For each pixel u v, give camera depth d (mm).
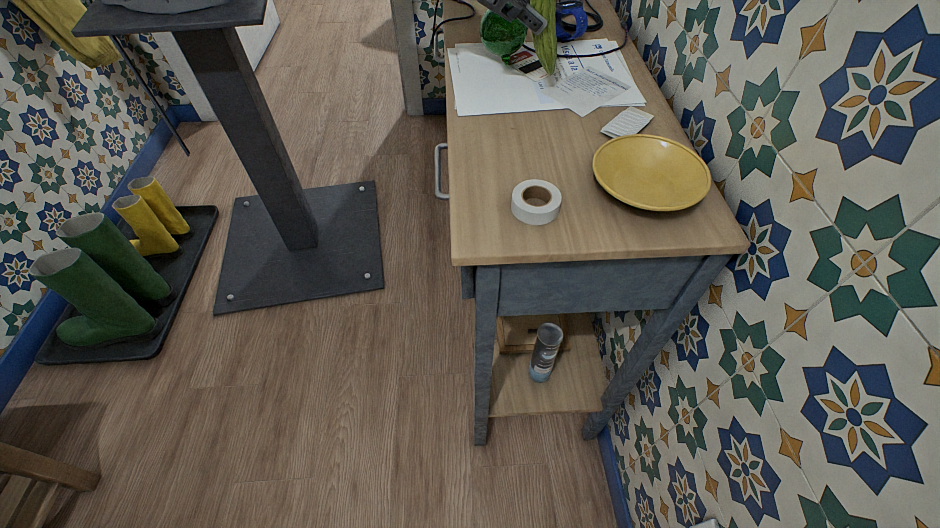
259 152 1207
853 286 400
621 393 892
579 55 768
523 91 707
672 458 758
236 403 1210
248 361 1286
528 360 1045
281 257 1510
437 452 1127
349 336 1334
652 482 844
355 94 2158
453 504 1054
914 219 348
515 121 660
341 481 1087
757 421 537
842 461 422
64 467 1005
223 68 1022
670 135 636
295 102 2115
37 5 1282
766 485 528
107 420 1186
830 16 415
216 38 971
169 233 1477
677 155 570
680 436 726
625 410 964
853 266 400
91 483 1073
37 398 1226
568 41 805
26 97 1319
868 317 388
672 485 764
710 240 513
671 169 572
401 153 1875
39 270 1095
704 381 646
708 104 607
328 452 1129
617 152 580
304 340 1326
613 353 1021
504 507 1050
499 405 978
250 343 1322
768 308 508
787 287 478
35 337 1299
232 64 1018
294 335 1337
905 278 356
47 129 1378
